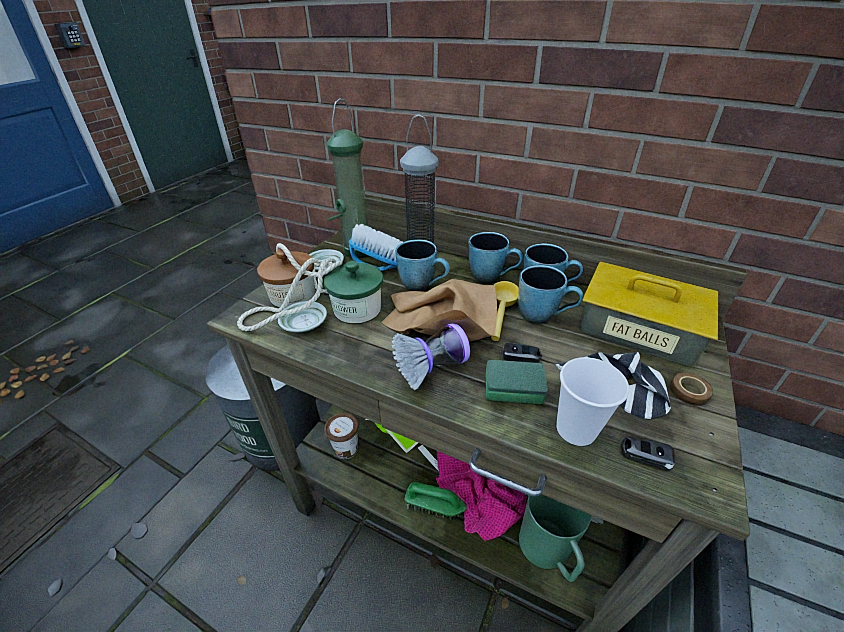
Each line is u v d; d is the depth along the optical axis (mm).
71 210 3159
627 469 558
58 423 1625
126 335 2073
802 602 598
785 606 592
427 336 790
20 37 2583
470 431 623
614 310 721
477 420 630
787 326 840
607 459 571
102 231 3069
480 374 708
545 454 580
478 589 1148
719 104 695
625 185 838
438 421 647
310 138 1136
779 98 650
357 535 1276
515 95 839
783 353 875
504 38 790
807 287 783
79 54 2911
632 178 825
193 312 2222
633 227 878
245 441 1360
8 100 2624
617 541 992
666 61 696
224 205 3408
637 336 727
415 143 1005
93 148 3166
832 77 605
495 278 917
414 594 1141
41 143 2865
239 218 3190
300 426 1396
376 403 744
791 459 793
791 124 661
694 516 508
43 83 2770
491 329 780
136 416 1656
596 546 985
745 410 900
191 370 1867
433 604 1120
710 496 523
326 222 1290
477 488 1079
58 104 2887
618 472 555
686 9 644
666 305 722
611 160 825
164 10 3351
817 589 607
